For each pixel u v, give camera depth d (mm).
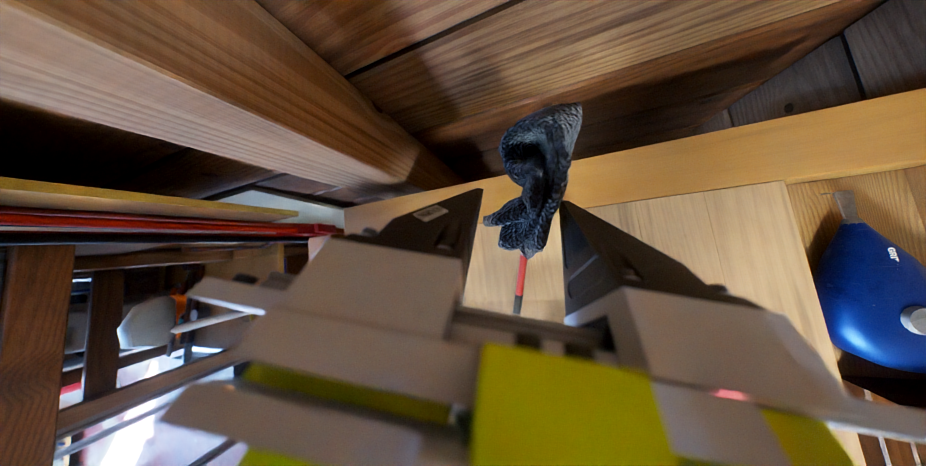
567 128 81
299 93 169
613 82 273
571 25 191
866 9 210
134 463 1930
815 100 259
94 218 242
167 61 105
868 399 158
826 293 166
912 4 190
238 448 1512
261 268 787
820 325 150
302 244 1129
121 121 132
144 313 302
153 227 279
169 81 109
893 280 150
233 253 848
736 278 165
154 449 1845
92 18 87
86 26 86
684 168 181
